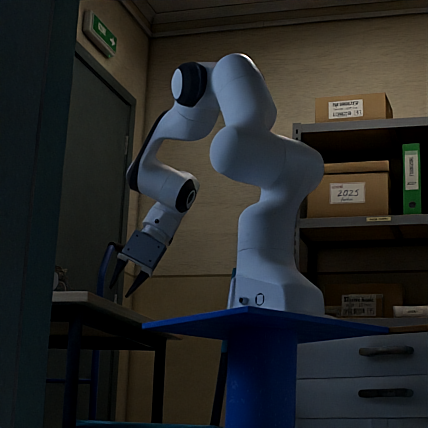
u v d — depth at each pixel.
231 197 4.394
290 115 4.415
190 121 2.177
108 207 4.179
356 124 3.856
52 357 3.588
